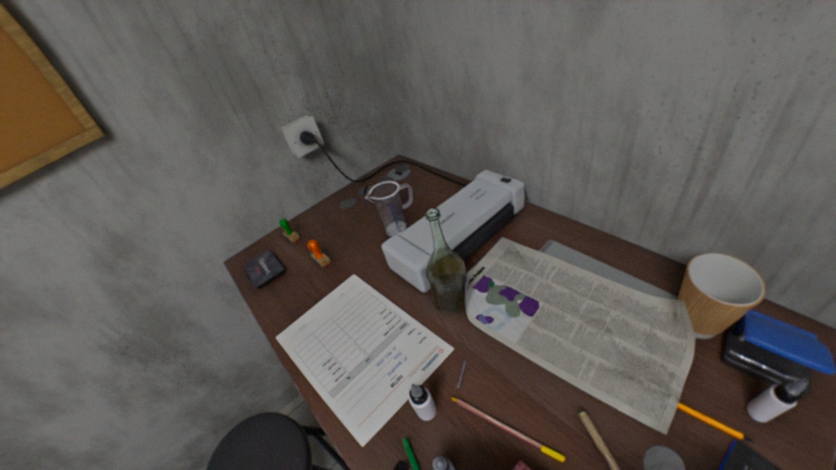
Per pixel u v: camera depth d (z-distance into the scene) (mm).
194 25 607
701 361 442
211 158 745
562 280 601
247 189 837
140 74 579
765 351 414
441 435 446
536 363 498
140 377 819
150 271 744
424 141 975
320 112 886
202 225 793
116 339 740
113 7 503
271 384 1176
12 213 513
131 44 547
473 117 770
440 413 470
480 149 819
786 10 298
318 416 497
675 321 481
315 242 733
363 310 641
